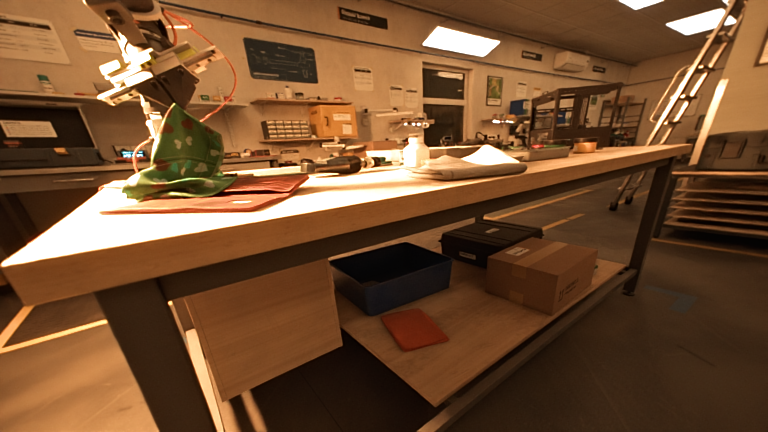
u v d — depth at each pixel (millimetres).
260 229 277
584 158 793
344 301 1163
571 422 801
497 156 684
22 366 1152
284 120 2683
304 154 3136
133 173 1839
